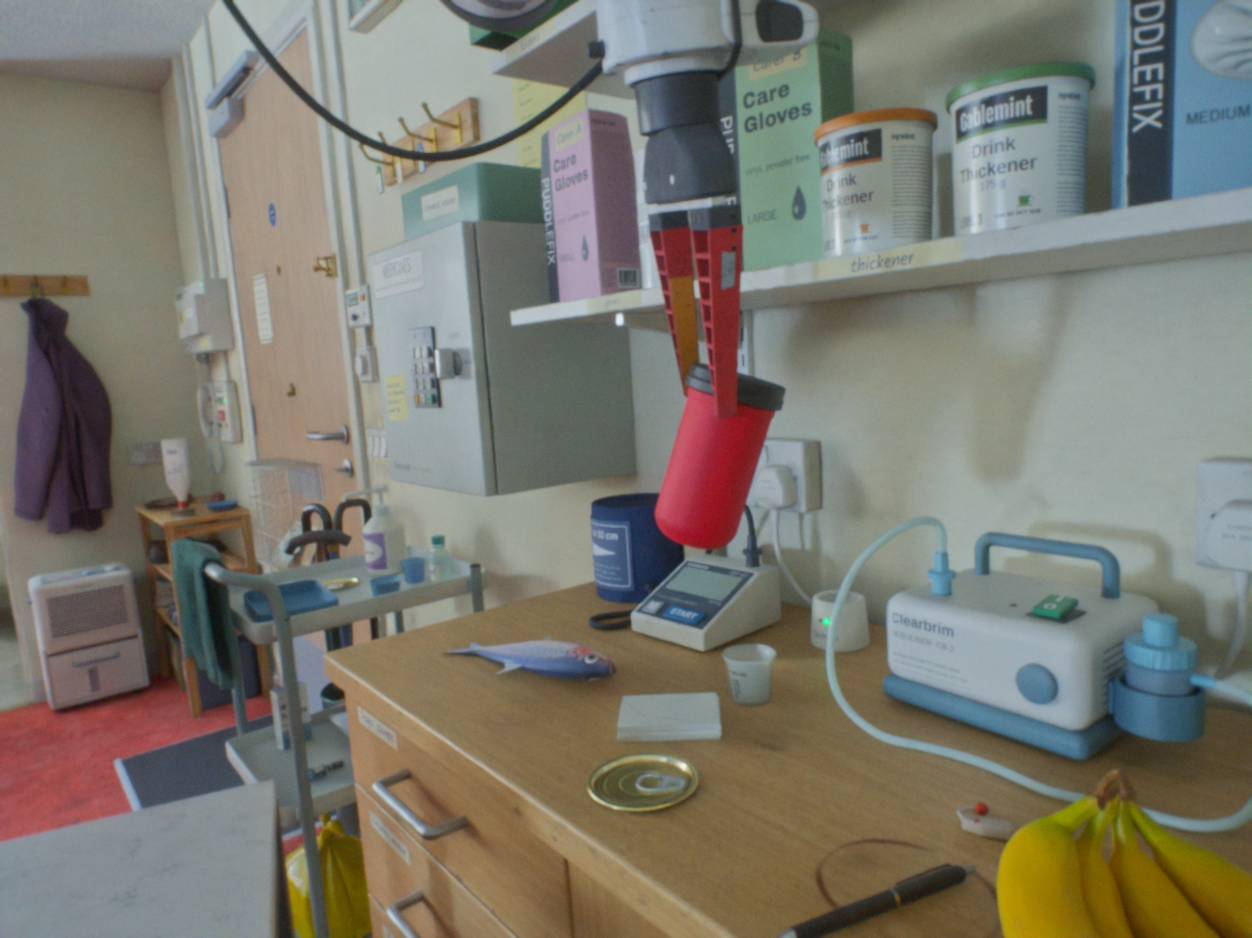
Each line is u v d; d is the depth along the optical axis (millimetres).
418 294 1165
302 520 1965
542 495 1471
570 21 863
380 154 1801
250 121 2468
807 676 785
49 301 3065
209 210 2947
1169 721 561
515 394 1108
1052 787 552
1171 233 475
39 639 2997
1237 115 514
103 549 3302
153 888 566
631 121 1156
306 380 2387
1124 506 725
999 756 612
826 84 742
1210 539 629
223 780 2457
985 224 596
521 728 712
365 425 2080
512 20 557
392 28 1678
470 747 682
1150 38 525
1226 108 516
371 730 891
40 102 3084
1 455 3078
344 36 1865
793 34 497
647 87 504
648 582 1050
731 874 494
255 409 2845
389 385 1285
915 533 891
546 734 697
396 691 813
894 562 917
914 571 899
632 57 483
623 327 1217
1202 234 491
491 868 701
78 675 3064
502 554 1615
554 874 616
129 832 640
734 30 482
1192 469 681
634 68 500
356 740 937
